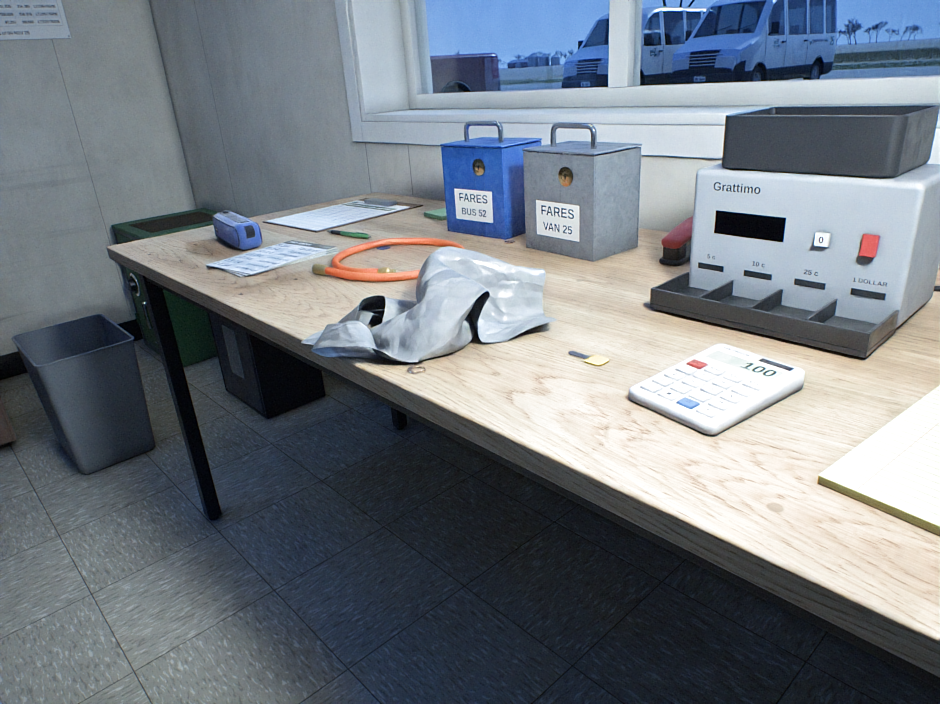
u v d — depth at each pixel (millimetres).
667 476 522
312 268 1130
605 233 1093
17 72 2501
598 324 833
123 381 1973
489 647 1296
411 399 701
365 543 1611
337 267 1132
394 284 1051
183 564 1583
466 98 1784
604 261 1092
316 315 937
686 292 886
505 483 1804
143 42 2761
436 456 1954
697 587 1405
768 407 612
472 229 1324
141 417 2043
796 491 493
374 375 744
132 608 1458
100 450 1987
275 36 2100
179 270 1225
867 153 705
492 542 1583
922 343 717
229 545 1638
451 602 1413
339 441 2073
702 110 1211
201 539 1667
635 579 1439
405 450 1997
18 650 1367
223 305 1030
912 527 448
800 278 795
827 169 739
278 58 2128
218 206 2874
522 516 1667
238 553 1607
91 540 1692
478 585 1454
